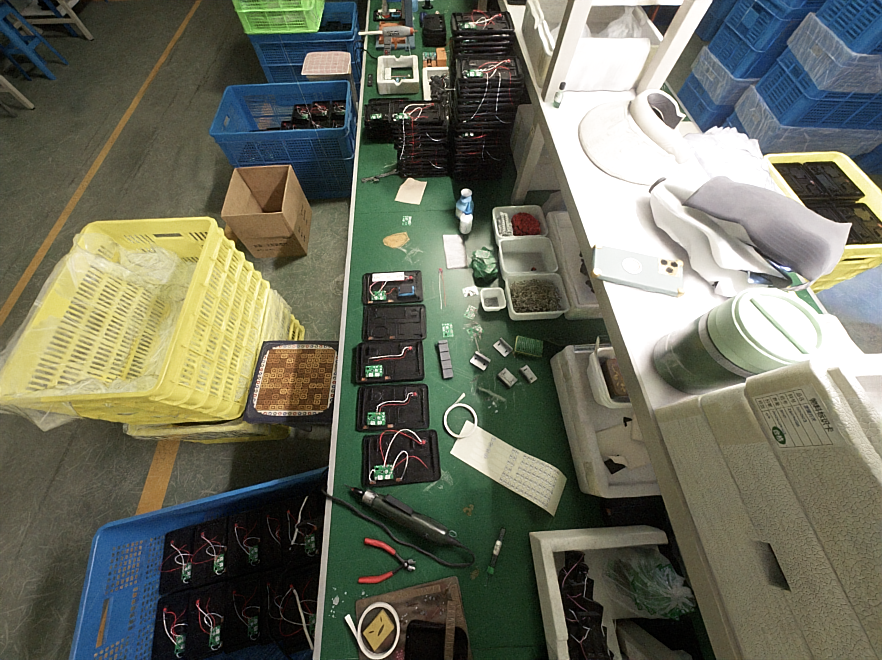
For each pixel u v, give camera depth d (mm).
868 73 1748
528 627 622
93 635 845
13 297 1834
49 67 2951
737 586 344
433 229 1080
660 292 545
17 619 1199
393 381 834
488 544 683
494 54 967
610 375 692
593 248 584
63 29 3281
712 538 372
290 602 886
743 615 340
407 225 1086
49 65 2967
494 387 836
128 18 3388
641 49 751
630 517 690
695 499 393
